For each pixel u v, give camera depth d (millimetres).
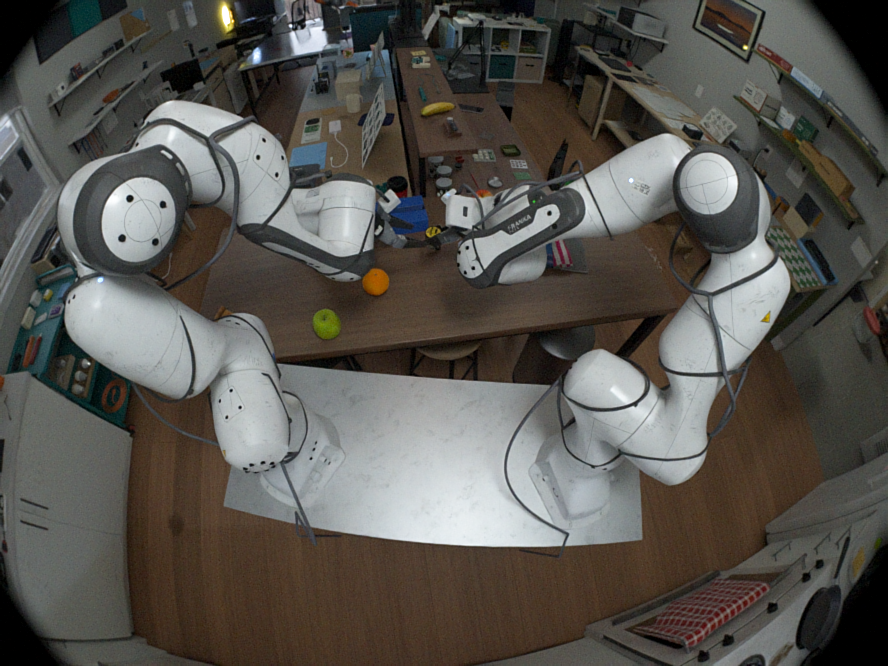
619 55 2864
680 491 1564
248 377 468
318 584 1378
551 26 3541
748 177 261
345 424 822
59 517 899
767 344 2012
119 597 1069
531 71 3792
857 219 1014
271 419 457
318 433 699
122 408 1643
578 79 4014
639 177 406
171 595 1253
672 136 375
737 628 602
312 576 1396
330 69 2356
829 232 1356
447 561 1452
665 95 2412
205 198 340
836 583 489
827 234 1377
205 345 374
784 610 521
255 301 1039
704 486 1564
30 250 1268
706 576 1161
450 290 1057
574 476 646
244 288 1065
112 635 870
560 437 710
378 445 798
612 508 715
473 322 1003
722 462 1622
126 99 2042
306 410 643
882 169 662
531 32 3618
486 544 688
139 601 1193
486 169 1622
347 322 1001
